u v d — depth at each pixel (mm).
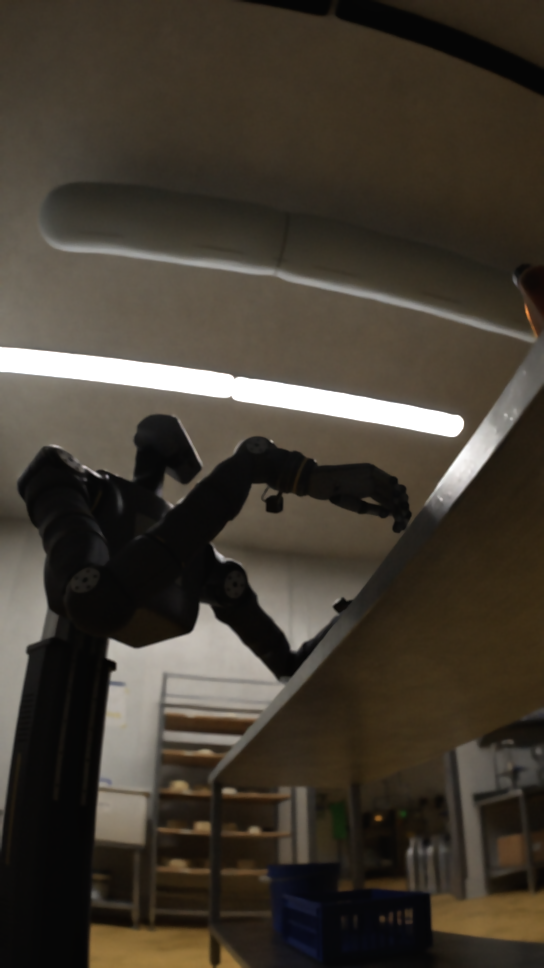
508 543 528
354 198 2382
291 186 2335
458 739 1357
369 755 1470
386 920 1048
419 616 663
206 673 4113
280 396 3343
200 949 1981
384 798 8249
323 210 2440
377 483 777
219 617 1196
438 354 3174
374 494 804
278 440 3798
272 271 2277
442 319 2963
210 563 1113
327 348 3155
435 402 3499
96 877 2614
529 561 560
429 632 707
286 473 768
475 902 3006
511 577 588
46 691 874
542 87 1733
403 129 2070
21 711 873
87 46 1687
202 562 1095
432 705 1026
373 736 1244
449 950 960
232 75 1869
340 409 3431
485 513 484
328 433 3744
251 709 4009
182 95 1937
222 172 2269
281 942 1262
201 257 2195
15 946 582
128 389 3390
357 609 681
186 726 3537
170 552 681
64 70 1768
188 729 3613
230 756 1523
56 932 638
